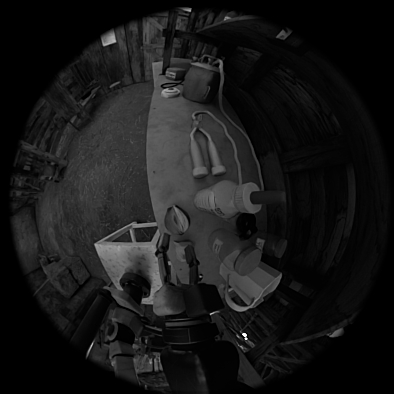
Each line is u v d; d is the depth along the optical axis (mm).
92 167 574
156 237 390
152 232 895
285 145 260
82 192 514
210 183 298
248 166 355
